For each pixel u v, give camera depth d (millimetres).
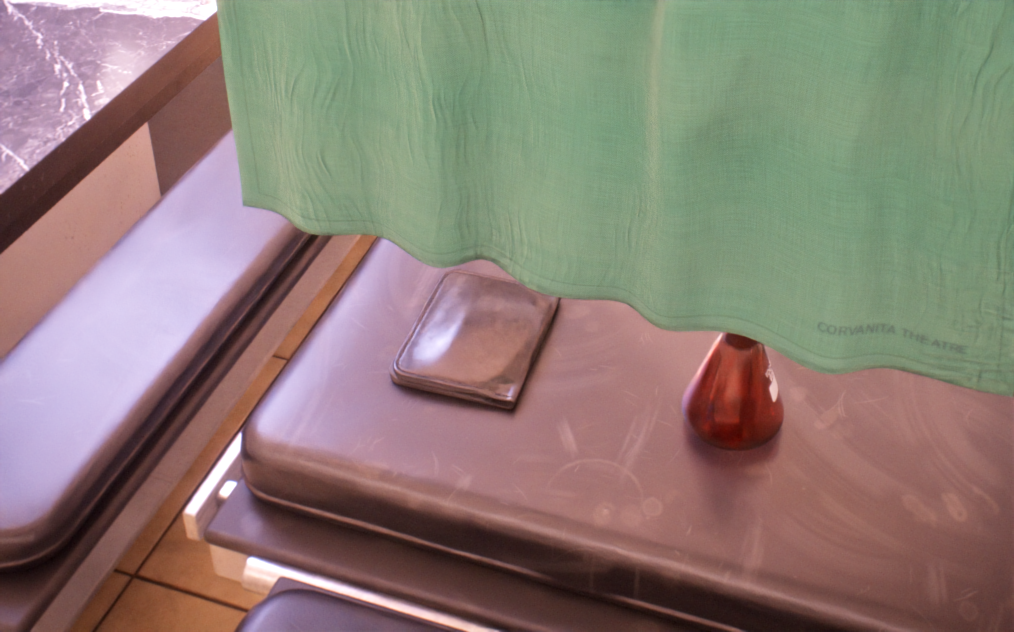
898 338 679
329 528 803
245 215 1007
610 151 670
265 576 781
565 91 659
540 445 801
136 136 1883
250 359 1726
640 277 703
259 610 700
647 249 689
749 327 705
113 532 1483
